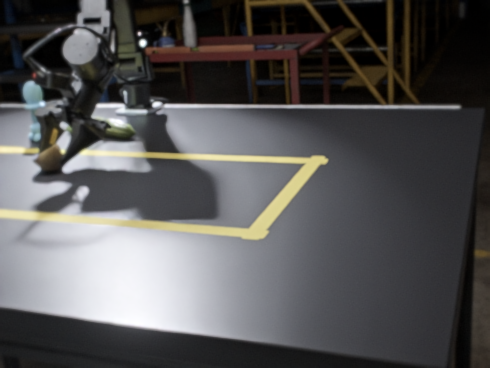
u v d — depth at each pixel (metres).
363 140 1.196
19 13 9.996
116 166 1.162
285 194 0.959
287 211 0.896
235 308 0.660
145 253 0.802
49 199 1.021
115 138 1.353
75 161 1.213
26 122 1.566
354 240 0.791
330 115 1.395
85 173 1.137
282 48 3.183
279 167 1.084
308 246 0.785
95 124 1.151
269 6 5.567
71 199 1.013
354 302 0.653
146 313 0.664
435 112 1.349
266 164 1.105
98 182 1.083
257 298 0.675
